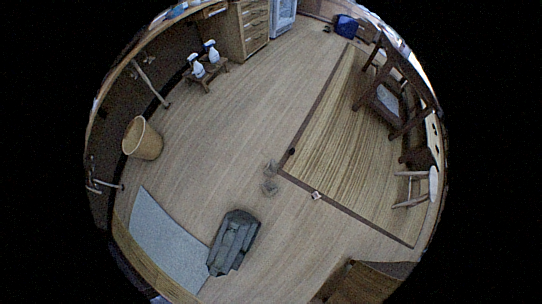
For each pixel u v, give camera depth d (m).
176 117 0.982
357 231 0.789
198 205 0.837
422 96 0.346
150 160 0.904
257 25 0.812
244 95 1.013
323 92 1.026
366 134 0.948
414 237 0.706
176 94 1.040
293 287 0.703
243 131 0.946
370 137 0.943
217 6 0.397
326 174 0.881
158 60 0.721
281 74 1.065
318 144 0.926
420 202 0.604
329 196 0.850
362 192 0.851
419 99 0.643
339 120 0.969
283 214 0.829
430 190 0.416
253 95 1.012
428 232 0.662
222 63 0.922
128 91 0.624
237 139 0.933
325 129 0.951
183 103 1.012
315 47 1.190
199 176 0.879
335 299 0.450
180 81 1.078
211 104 1.000
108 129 0.573
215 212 0.830
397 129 0.792
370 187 0.857
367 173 0.881
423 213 0.760
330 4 0.934
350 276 0.511
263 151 0.915
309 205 0.840
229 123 0.960
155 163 0.898
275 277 0.728
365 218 0.807
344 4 0.744
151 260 0.705
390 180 0.864
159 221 0.791
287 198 0.851
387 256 0.706
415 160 0.713
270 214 0.830
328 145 0.925
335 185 0.866
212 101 1.006
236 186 0.867
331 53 1.174
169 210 0.823
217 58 0.903
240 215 0.638
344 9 0.888
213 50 0.813
